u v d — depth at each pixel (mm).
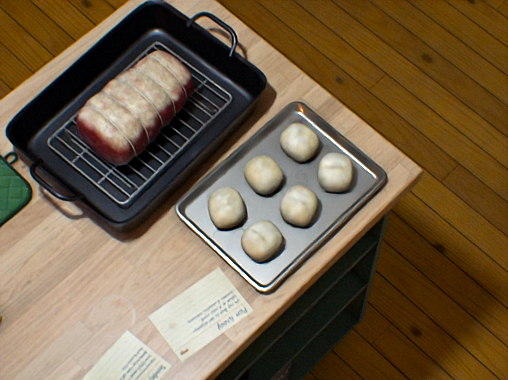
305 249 1803
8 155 1890
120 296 1768
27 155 1809
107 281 1781
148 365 1711
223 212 1785
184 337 1732
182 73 1839
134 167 1879
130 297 1767
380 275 2760
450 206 2852
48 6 3182
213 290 1771
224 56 1930
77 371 1708
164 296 1767
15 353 1723
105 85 1961
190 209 1841
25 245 1814
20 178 1863
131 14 1949
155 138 1846
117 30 1940
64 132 1914
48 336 1736
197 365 1710
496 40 3107
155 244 1812
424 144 2944
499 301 2723
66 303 1763
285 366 2392
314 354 2549
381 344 2672
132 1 2057
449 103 3006
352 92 3027
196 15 1931
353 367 2644
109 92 1808
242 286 1774
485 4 3169
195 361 1714
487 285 2744
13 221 1836
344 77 3051
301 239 1812
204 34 1931
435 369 2639
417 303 2722
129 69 1977
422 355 2657
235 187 1861
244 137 1910
